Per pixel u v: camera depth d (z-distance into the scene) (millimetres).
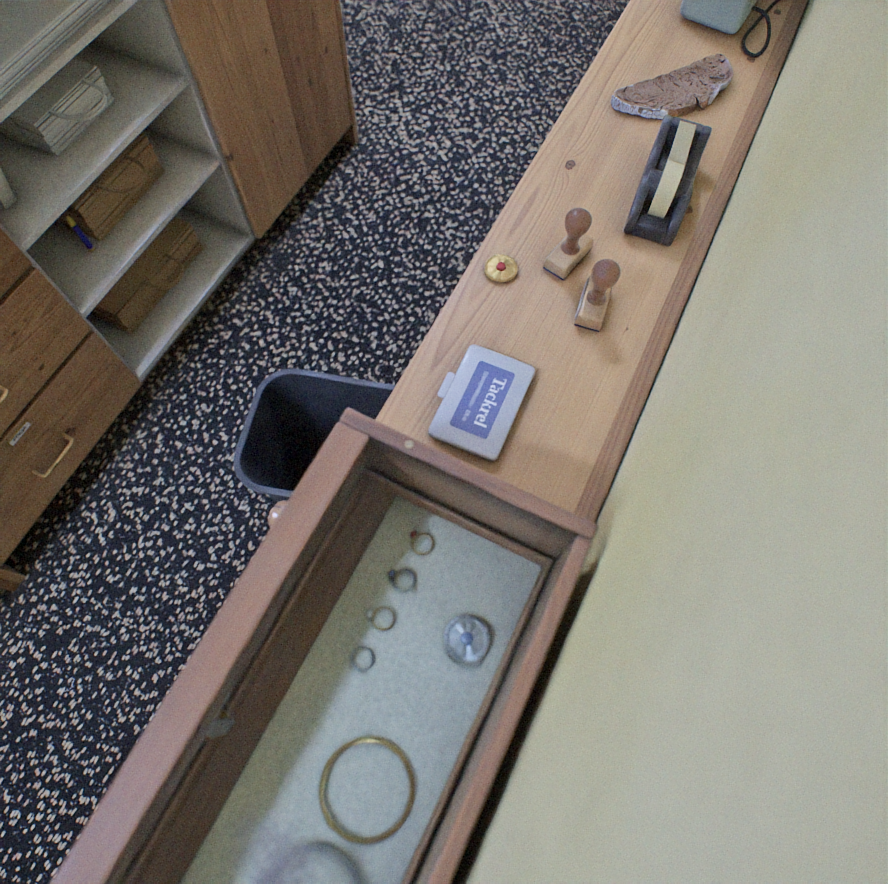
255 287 1813
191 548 1507
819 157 349
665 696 202
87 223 1350
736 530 209
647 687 225
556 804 272
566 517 469
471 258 1859
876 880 86
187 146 1522
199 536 1519
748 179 663
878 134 252
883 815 90
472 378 642
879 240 198
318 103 1745
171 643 1420
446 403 631
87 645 1416
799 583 148
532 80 2173
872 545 125
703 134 730
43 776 1310
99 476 1579
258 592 446
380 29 2280
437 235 1893
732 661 165
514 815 349
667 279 710
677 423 415
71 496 1558
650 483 412
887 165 223
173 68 1300
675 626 225
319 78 1698
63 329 1267
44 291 1185
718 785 142
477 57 2220
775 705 134
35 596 1459
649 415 583
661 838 157
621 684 260
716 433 297
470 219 1919
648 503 387
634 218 711
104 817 389
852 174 265
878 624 112
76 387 1369
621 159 784
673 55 866
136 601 1456
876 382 156
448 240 1886
